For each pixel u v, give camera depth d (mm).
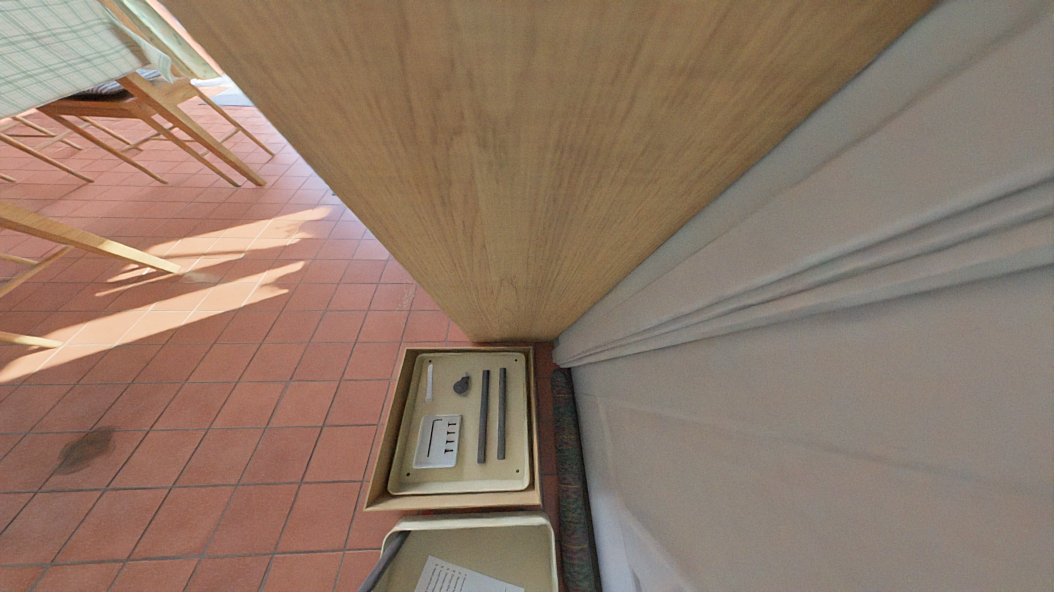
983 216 84
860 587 146
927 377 121
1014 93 73
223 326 859
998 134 76
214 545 556
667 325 251
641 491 386
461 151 146
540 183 170
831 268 124
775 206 139
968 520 114
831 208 115
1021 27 78
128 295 914
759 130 136
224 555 549
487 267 295
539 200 187
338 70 107
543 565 507
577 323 577
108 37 782
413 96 117
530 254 266
